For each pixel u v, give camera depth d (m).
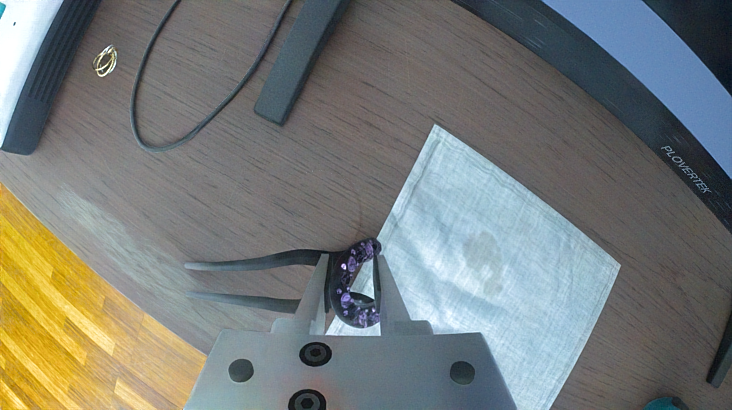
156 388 0.707
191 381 0.709
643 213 0.203
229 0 0.198
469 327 0.199
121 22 0.196
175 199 0.196
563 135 0.201
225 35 0.197
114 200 0.195
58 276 0.702
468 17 0.201
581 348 0.200
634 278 0.202
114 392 0.704
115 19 0.196
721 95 0.082
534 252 0.200
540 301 0.200
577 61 0.126
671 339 0.203
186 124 0.197
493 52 0.201
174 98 0.197
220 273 0.197
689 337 0.204
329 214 0.198
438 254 0.198
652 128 0.127
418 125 0.199
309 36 0.184
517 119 0.201
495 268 0.199
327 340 0.081
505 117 0.201
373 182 0.199
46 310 0.700
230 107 0.197
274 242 0.198
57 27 0.162
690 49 0.078
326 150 0.198
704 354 0.204
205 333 0.196
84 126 0.195
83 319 0.703
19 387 0.694
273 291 0.197
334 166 0.198
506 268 0.199
